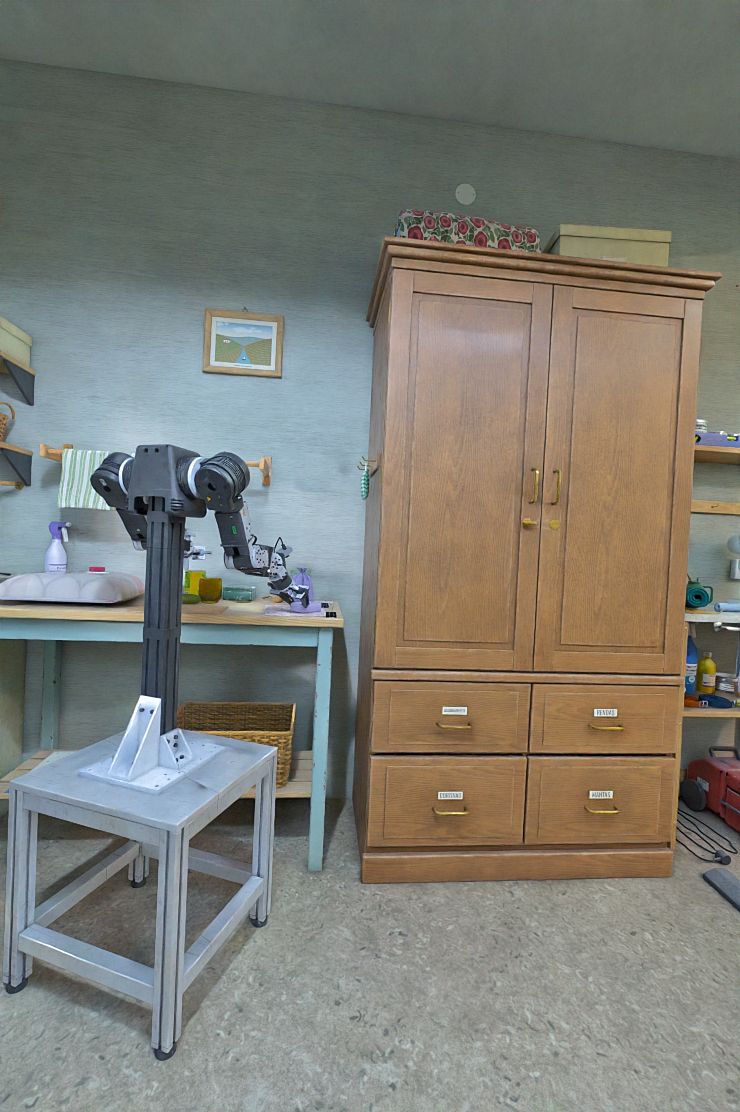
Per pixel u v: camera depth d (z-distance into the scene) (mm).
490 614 1539
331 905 1421
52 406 1876
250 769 1219
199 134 1908
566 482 1559
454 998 1146
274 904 1414
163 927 980
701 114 1927
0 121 1836
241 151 1925
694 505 2128
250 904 1256
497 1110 921
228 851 1643
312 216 1957
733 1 1532
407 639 1514
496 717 1543
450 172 2008
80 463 1732
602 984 1202
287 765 1627
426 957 1257
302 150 1948
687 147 2084
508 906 1450
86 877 1289
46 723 1832
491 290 1515
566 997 1162
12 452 1752
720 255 2134
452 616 1527
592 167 2068
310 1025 1066
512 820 1559
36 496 1877
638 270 1539
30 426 1870
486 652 1539
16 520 1872
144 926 1313
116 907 1375
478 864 1549
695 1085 981
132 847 1420
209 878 1509
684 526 1595
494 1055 1021
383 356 1617
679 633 1602
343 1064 990
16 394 1862
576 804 1576
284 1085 946
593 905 1471
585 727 1573
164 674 1192
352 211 1972
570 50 1705
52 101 1852
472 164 2017
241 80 1875
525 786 1577
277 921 1352
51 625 1476
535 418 1537
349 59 1774
